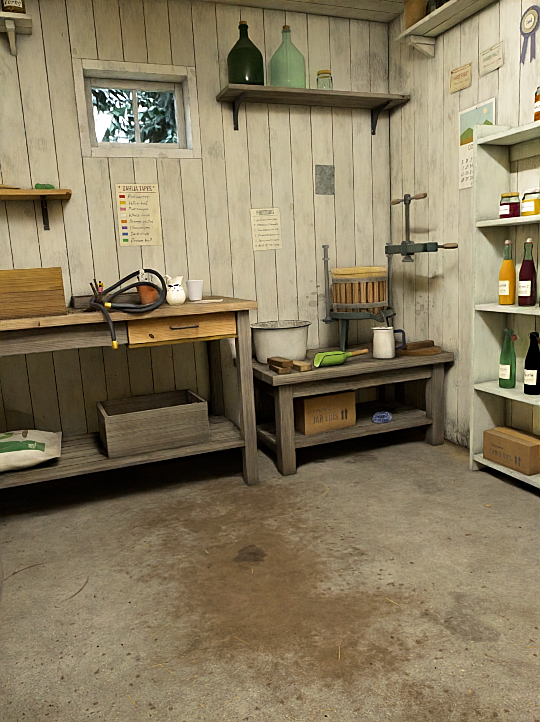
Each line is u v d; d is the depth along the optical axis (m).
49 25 2.556
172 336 2.384
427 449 2.955
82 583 1.866
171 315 2.320
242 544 2.067
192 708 1.317
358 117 3.179
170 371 2.995
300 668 1.427
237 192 2.987
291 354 2.844
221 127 2.906
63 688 1.402
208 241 2.968
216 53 2.843
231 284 3.049
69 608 1.732
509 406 2.630
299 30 2.983
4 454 2.302
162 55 2.751
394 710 1.280
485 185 2.422
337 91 2.877
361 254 3.313
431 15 2.577
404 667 1.411
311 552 1.985
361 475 2.653
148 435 2.489
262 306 3.133
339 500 2.395
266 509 2.346
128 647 1.540
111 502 2.498
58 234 2.697
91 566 1.969
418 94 2.986
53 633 1.616
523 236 2.441
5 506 2.516
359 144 3.206
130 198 2.790
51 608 1.737
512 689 1.323
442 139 2.852
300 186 3.112
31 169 2.614
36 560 2.030
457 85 2.703
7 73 2.523
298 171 3.095
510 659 1.419
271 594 1.749
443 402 2.978
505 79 2.436
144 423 2.474
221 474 2.759
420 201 3.072
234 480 2.675
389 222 3.351
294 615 1.640
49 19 2.553
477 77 2.585
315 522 2.208
